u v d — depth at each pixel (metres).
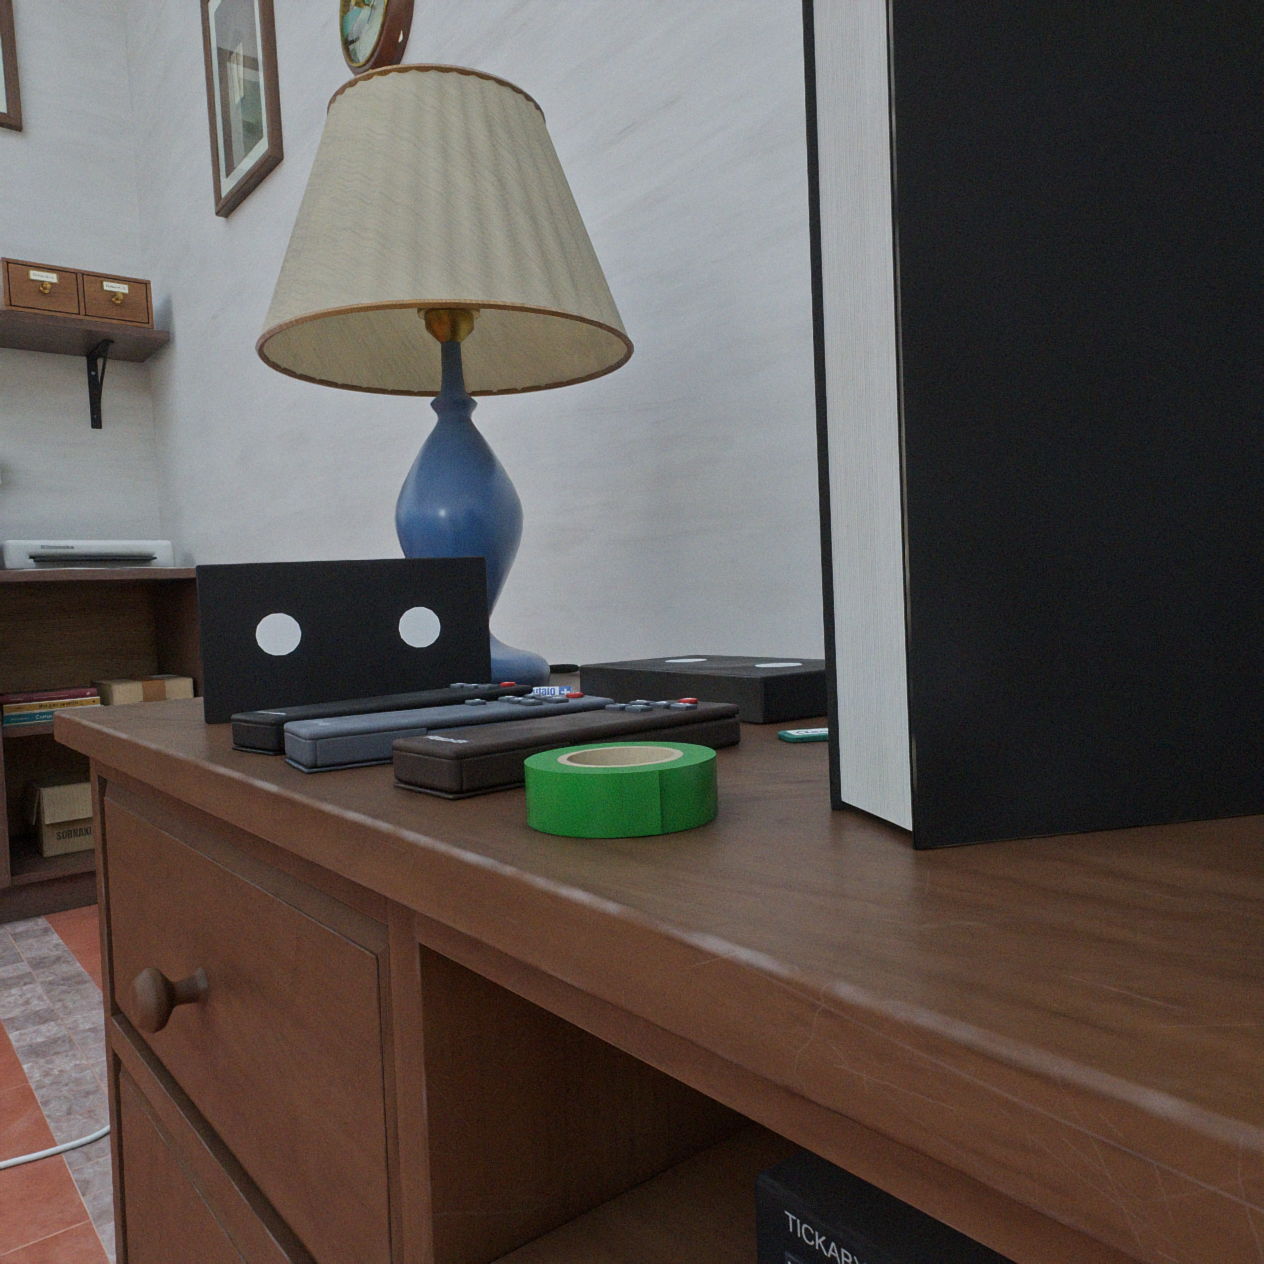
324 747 0.435
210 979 0.569
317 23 1.691
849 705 0.308
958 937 0.200
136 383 2.633
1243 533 0.285
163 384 2.561
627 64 1.076
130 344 2.458
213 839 0.566
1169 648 0.281
